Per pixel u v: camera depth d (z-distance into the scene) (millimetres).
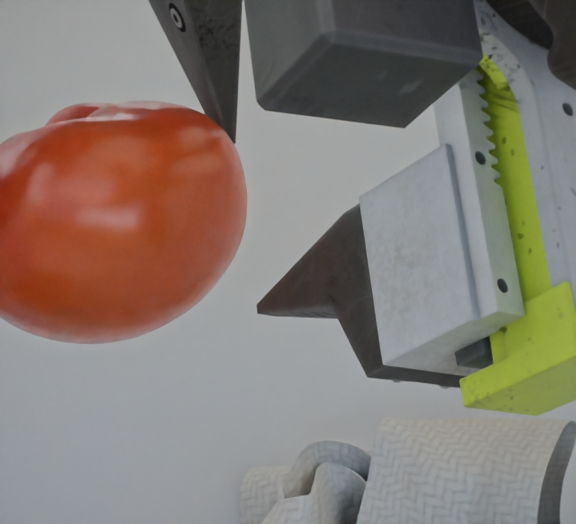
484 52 345
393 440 506
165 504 559
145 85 604
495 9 343
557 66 272
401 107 288
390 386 571
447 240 341
